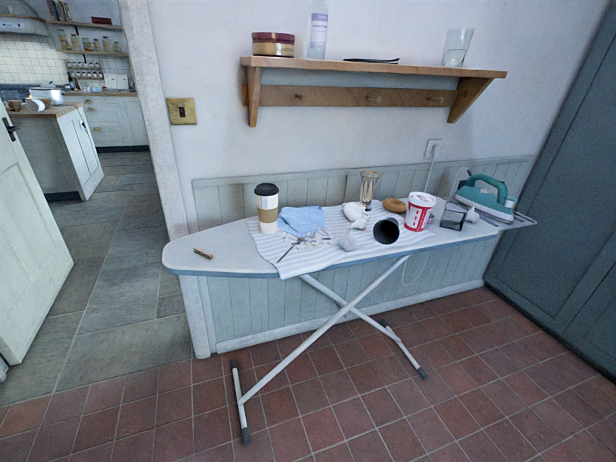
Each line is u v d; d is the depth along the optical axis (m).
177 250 0.895
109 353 1.557
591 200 1.483
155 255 2.349
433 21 1.103
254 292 1.466
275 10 0.918
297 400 1.384
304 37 0.983
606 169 1.412
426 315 1.904
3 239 1.484
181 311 1.839
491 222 1.197
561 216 1.617
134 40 0.824
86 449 1.176
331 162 1.254
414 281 1.886
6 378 1.413
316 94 1.070
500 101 1.401
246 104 1.007
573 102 1.492
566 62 1.420
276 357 1.581
